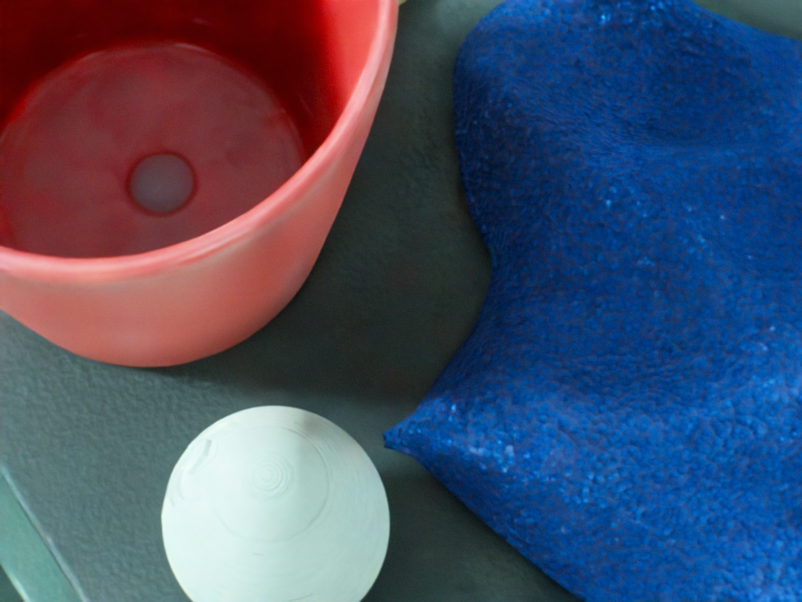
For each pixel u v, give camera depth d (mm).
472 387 428
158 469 452
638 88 471
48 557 453
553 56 472
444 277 466
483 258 467
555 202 443
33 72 470
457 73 471
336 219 471
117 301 377
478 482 430
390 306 464
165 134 469
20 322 463
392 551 445
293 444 396
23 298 382
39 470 452
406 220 470
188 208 462
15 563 453
